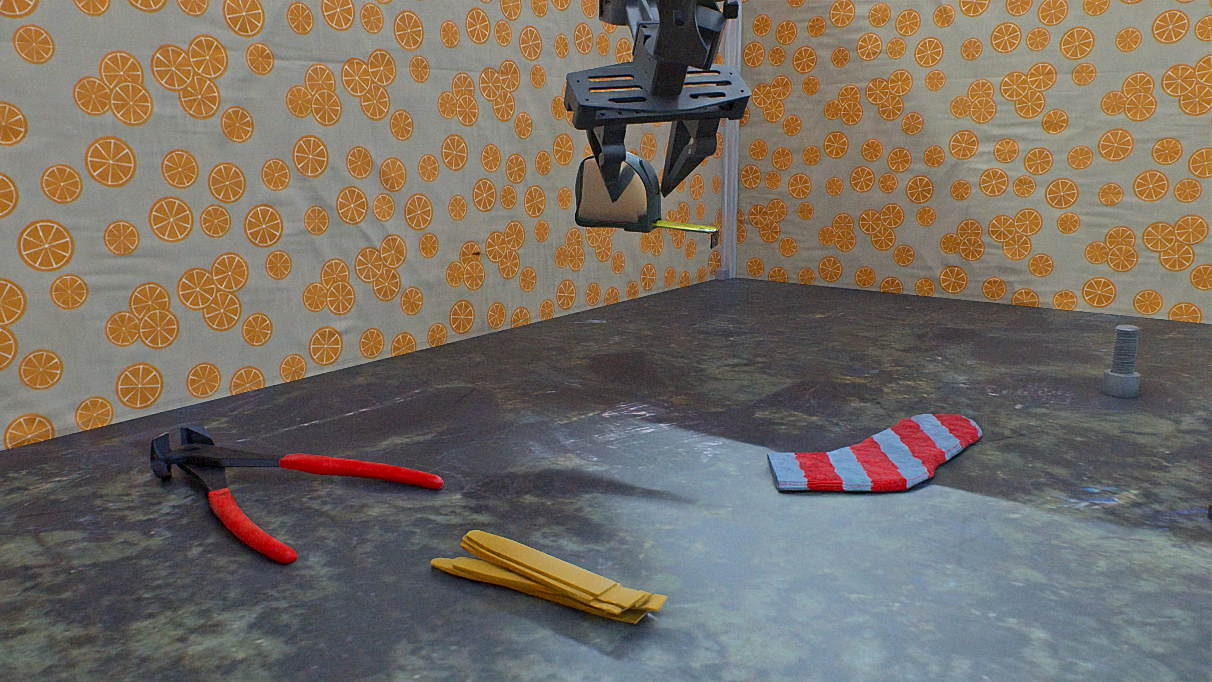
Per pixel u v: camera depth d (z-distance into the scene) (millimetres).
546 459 713
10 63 713
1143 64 1181
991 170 1318
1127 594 498
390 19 987
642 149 1375
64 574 531
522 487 657
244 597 503
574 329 1189
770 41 1488
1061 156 1259
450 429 788
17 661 443
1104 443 738
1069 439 749
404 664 438
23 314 744
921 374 953
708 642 455
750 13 1500
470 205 1115
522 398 879
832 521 595
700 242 1538
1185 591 501
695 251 1529
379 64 984
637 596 465
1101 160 1230
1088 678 422
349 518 606
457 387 919
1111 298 1254
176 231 834
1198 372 952
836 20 1415
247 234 889
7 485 669
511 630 467
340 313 987
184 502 635
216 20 837
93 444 757
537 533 581
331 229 964
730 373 964
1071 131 1246
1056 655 441
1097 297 1264
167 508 625
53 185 749
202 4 825
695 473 681
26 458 725
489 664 437
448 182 1082
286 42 895
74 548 565
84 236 773
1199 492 637
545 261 1236
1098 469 682
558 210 1244
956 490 644
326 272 966
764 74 1505
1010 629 464
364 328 1014
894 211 1415
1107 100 1213
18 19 714
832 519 598
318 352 971
